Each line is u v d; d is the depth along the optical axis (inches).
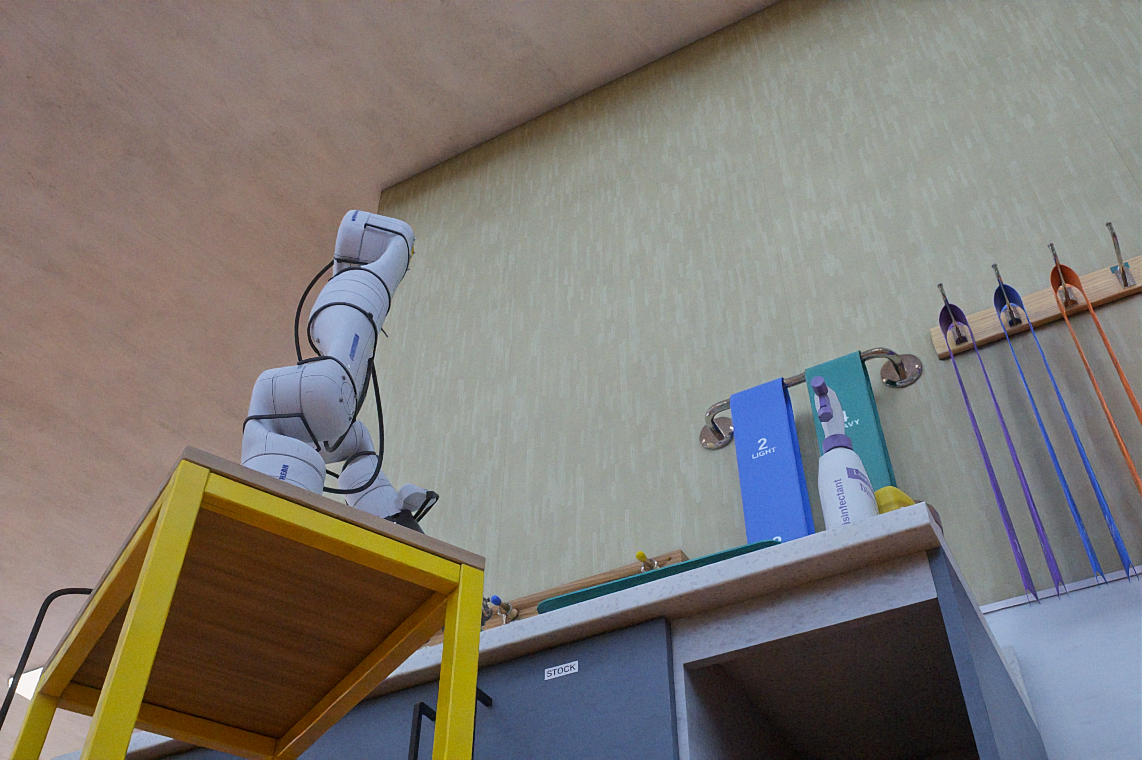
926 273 85.96
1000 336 78.27
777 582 49.22
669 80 122.81
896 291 86.33
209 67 128.17
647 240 106.41
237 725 48.50
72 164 138.08
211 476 35.56
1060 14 97.20
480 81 129.26
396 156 136.90
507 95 130.58
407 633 41.26
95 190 140.94
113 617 40.48
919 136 96.35
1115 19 93.32
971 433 74.87
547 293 109.09
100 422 173.18
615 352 98.42
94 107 132.14
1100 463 68.87
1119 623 61.95
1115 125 85.85
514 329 108.06
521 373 103.20
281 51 126.63
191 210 143.13
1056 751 59.41
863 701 57.07
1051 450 67.06
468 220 125.41
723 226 101.99
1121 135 84.90
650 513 84.59
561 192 119.39
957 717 58.25
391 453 105.40
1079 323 76.10
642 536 83.55
